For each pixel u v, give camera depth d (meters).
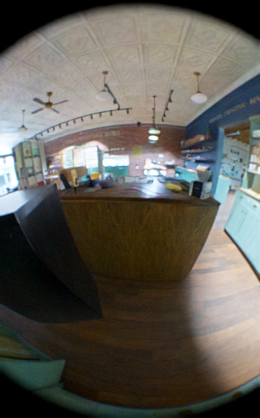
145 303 0.798
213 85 1.068
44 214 0.323
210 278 0.962
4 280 0.192
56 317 0.440
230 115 1.326
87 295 0.546
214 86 1.086
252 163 1.074
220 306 0.648
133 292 0.902
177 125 4.208
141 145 4.913
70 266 0.463
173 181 1.104
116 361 0.319
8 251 0.178
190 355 0.324
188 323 0.583
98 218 0.705
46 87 0.894
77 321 0.565
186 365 0.254
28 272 0.233
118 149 4.948
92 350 0.373
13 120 1.336
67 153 5.209
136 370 0.260
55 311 0.395
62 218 0.518
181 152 4.725
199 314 0.636
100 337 0.487
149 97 2.165
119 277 1.055
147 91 1.847
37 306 0.324
